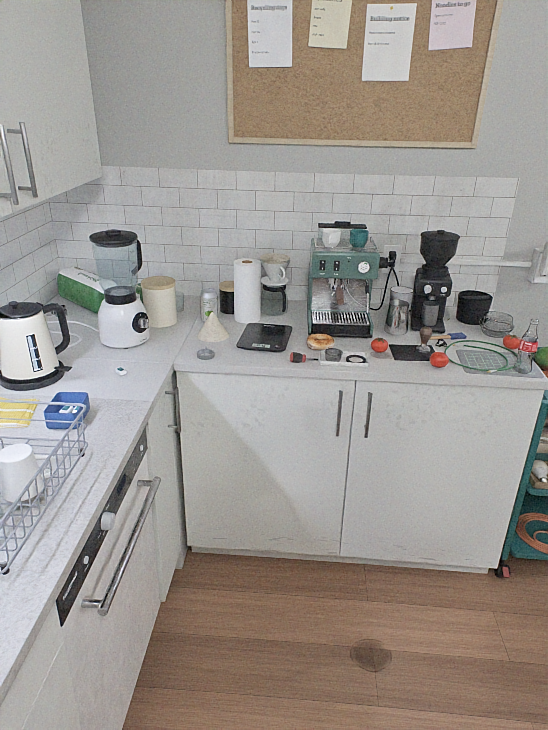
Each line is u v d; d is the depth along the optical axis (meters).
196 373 1.804
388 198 2.112
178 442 1.995
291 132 2.023
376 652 1.878
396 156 2.045
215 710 1.698
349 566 2.204
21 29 1.358
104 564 1.319
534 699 1.756
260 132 2.031
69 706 1.137
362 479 1.947
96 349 1.849
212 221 2.197
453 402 1.785
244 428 1.887
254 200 2.150
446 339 1.980
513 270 2.202
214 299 2.028
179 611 2.004
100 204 2.200
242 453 1.934
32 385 1.589
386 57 1.900
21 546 1.034
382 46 1.886
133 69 1.981
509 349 1.899
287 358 1.816
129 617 1.545
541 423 1.880
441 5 1.826
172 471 1.924
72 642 1.156
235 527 2.087
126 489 1.434
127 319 1.810
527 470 1.968
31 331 1.555
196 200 2.166
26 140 1.312
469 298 2.099
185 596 2.061
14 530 1.000
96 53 1.968
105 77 1.999
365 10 1.846
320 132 2.016
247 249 2.238
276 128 2.021
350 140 2.014
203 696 1.735
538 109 1.949
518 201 2.086
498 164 2.034
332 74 1.933
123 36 1.939
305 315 2.163
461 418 1.810
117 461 1.305
